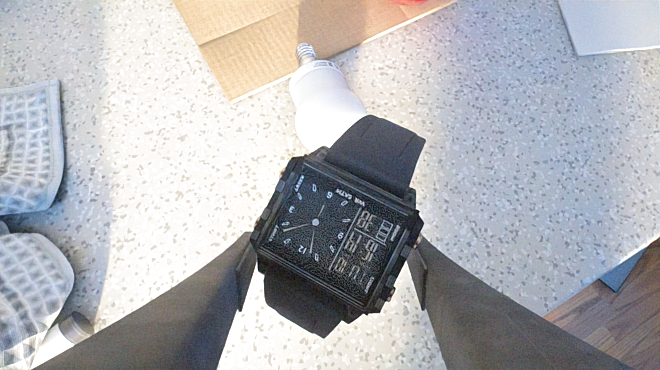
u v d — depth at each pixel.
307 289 0.122
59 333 0.223
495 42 0.321
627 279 1.182
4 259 0.230
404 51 0.315
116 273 0.251
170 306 0.093
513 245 0.267
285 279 0.123
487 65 0.314
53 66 0.297
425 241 0.132
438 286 0.106
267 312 0.247
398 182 0.121
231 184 0.273
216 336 0.094
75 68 0.297
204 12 0.314
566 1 0.334
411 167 0.124
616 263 0.267
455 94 0.304
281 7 0.319
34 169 0.261
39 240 0.245
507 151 0.290
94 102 0.289
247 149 0.282
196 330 0.086
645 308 1.157
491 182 0.282
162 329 0.085
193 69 0.301
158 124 0.285
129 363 0.075
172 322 0.087
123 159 0.276
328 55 0.306
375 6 0.324
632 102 0.308
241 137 0.285
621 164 0.290
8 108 0.280
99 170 0.272
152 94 0.293
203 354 0.085
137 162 0.275
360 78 0.305
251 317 0.246
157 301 0.096
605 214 0.277
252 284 0.252
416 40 0.319
